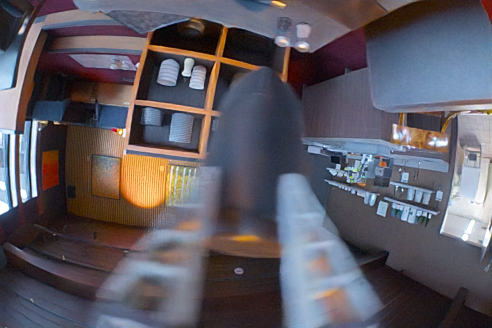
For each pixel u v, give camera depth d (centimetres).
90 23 102.3
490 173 358.6
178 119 131.0
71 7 84.9
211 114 128.3
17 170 126.6
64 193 269.1
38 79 153.9
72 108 191.4
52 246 163.7
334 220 460.6
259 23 46.6
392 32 39.2
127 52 142.6
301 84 285.7
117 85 258.0
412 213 247.1
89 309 107.1
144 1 35.3
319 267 6.6
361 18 33.0
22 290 56.9
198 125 160.6
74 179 281.9
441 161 186.6
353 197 414.7
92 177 293.5
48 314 61.9
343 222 429.8
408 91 39.2
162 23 91.2
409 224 264.6
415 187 250.0
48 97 187.3
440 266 177.4
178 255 6.6
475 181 283.3
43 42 90.2
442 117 101.4
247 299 184.7
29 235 137.6
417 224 248.4
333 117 214.4
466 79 21.8
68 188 264.6
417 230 245.2
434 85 31.0
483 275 88.3
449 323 70.6
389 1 24.8
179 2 37.7
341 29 41.4
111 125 196.5
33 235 148.4
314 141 263.9
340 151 413.8
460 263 142.3
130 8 37.2
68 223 243.6
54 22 83.2
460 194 328.4
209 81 155.5
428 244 215.4
